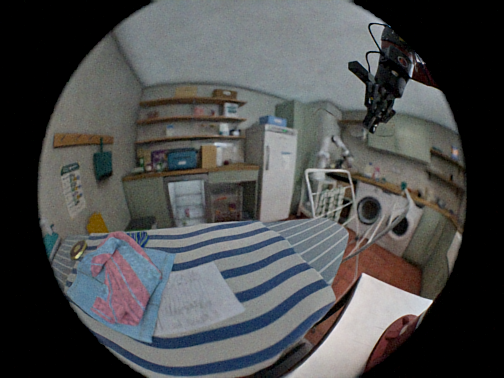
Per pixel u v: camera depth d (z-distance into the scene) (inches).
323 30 11.42
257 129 64.04
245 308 5.82
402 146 35.75
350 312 4.71
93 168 16.82
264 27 16.05
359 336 2.23
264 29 17.06
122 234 7.67
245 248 11.53
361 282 7.08
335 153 86.06
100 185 20.90
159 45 14.91
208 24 12.71
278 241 12.61
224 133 66.15
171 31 10.56
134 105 37.02
